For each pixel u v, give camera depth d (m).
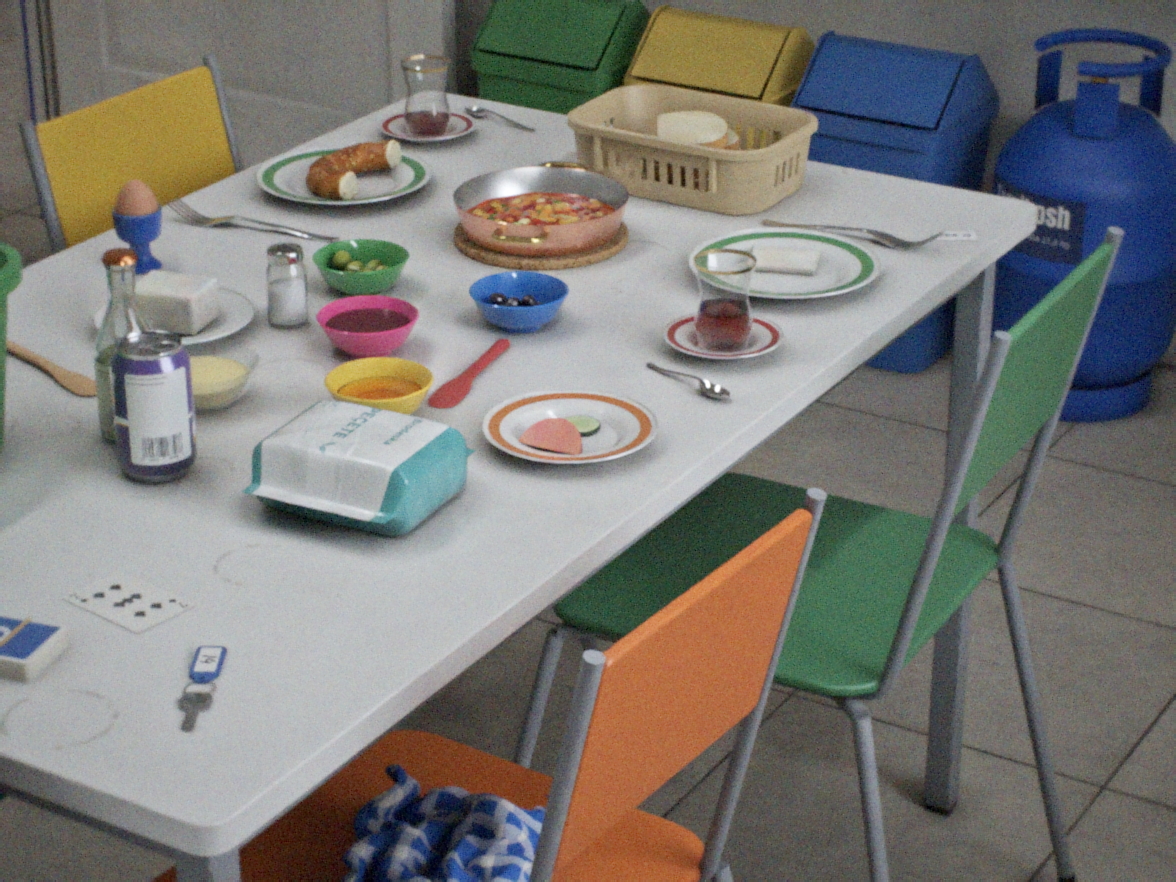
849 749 3.150
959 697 2.958
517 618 1.936
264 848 2.161
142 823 1.682
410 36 4.571
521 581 1.958
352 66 4.669
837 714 3.226
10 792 1.810
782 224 2.668
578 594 2.569
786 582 1.953
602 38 4.310
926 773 3.007
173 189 2.940
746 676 1.977
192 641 1.874
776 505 2.751
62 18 4.999
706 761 3.125
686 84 4.203
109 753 1.734
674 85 4.409
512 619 1.930
